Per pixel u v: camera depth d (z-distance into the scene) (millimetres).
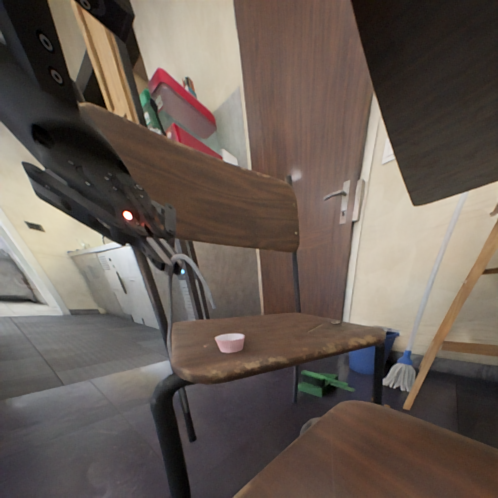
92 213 227
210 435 737
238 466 610
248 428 765
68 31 2481
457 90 259
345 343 323
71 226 3396
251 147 1519
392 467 97
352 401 151
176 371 223
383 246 1219
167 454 248
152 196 456
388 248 1207
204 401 953
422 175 409
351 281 1379
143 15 1847
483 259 675
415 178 416
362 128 1109
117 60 1116
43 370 1359
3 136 3016
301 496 84
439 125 299
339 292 1414
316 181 1302
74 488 594
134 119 1163
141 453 680
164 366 1386
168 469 255
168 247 264
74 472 639
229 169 531
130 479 598
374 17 192
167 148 467
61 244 3356
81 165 244
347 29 1080
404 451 106
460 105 277
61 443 753
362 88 1082
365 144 1148
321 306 1540
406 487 89
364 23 194
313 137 1254
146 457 663
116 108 1214
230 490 545
